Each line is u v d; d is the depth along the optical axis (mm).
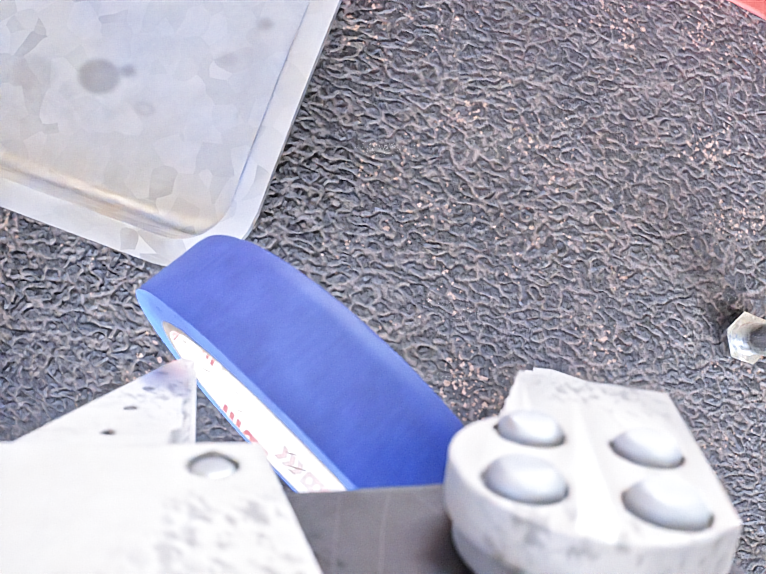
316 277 228
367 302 228
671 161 234
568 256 232
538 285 231
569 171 232
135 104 224
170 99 225
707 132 235
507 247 231
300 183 228
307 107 229
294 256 228
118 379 224
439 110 231
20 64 223
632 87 234
